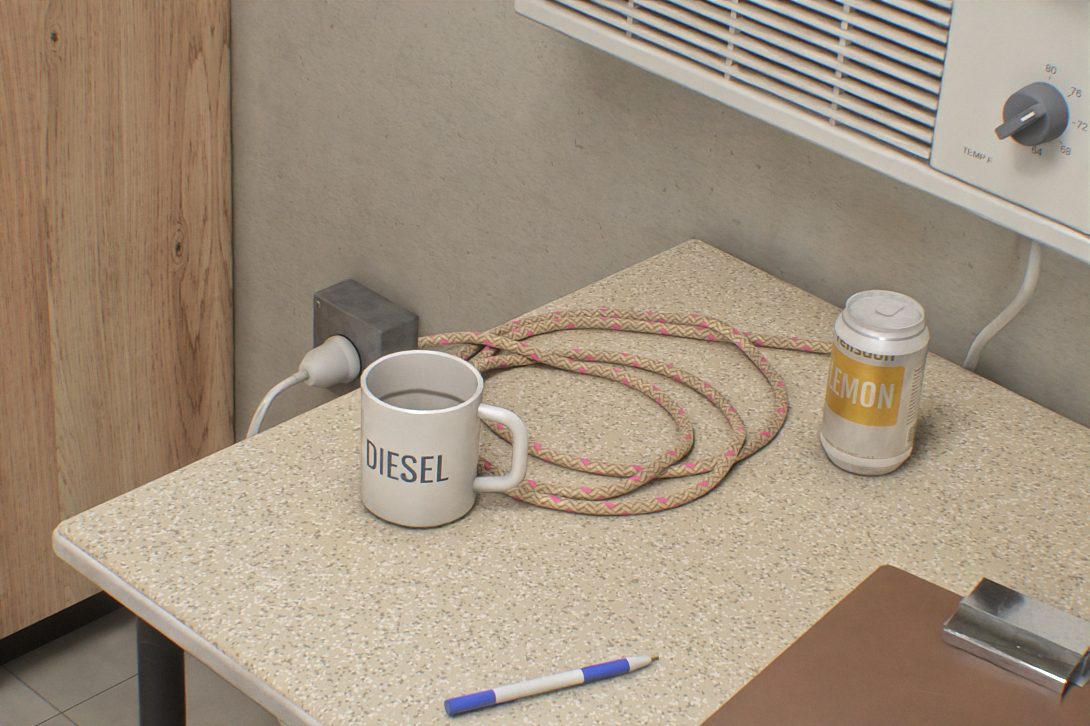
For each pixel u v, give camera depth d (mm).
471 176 2257
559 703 1497
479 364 1807
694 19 1815
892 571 1633
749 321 1922
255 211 2520
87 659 2693
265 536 1632
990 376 1895
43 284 2395
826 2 1726
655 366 1840
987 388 1853
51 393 2460
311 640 1537
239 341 2622
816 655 1548
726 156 2017
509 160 2211
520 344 1833
